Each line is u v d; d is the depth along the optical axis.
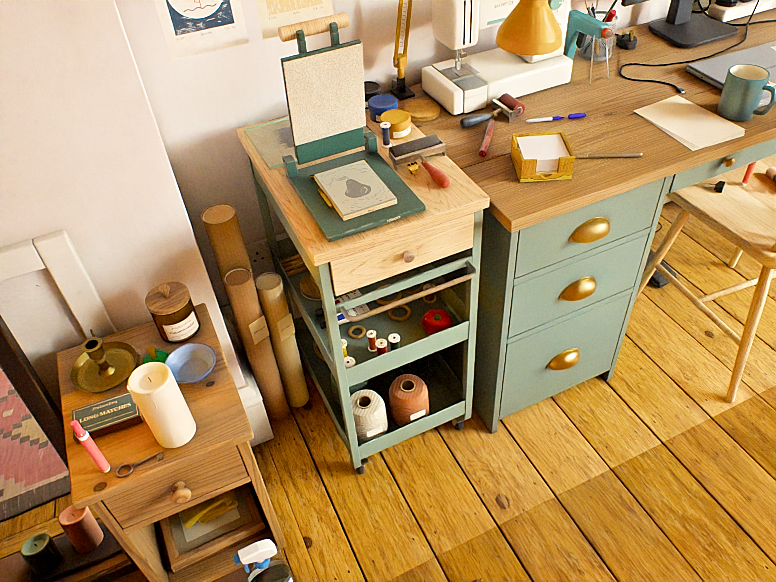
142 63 1.311
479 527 1.512
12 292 1.153
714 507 1.514
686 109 1.417
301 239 1.115
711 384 1.773
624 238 1.399
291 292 1.545
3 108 0.971
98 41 0.970
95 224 1.152
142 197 1.159
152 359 1.195
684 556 1.434
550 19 1.190
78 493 1.012
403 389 1.548
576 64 1.619
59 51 0.956
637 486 1.564
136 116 1.065
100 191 1.118
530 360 1.548
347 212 1.109
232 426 1.089
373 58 1.529
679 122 1.379
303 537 1.520
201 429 1.088
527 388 1.628
